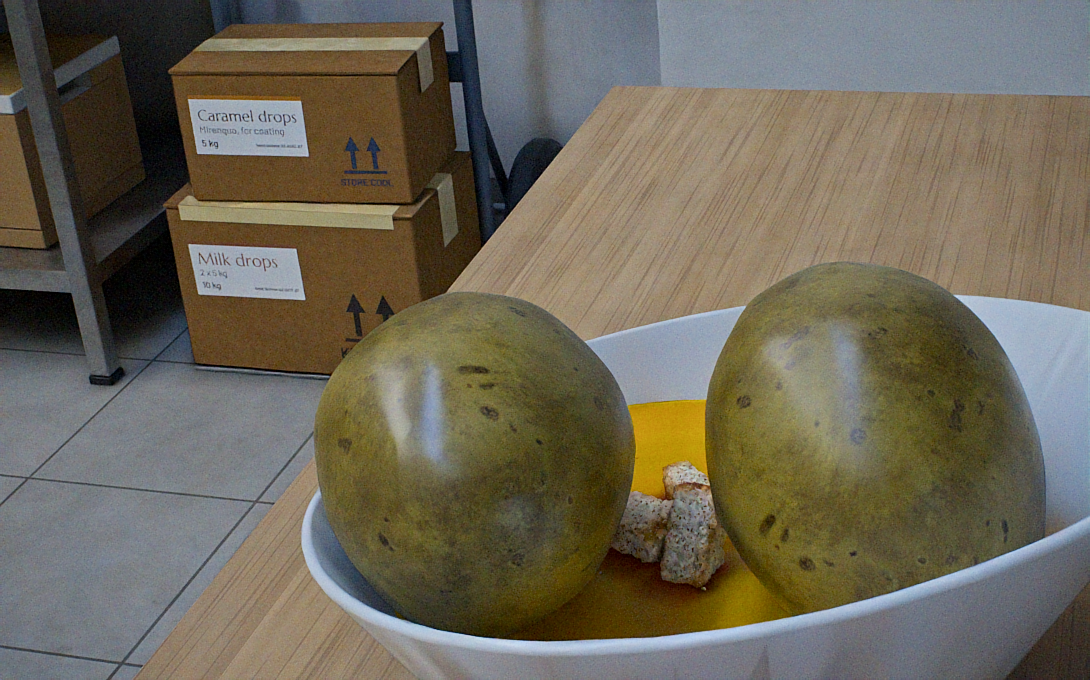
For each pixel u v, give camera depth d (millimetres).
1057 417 409
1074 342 411
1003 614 306
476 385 356
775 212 700
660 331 478
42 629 1773
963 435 343
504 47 2405
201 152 2108
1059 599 321
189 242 2169
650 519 410
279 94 2046
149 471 2041
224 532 1908
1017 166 721
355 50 2076
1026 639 332
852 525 341
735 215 701
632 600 398
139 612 1785
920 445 340
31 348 2364
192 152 2111
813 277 380
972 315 369
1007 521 343
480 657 312
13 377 2290
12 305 2496
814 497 346
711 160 756
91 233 2288
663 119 807
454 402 353
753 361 364
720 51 2074
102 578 1847
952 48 1978
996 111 780
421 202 2087
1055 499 397
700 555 400
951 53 1981
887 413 343
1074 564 305
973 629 305
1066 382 410
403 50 2061
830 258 657
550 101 2423
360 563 366
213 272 2180
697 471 428
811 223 687
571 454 353
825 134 773
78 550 1900
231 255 2159
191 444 2090
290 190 2104
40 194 2226
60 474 2052
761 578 367
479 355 363
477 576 346
